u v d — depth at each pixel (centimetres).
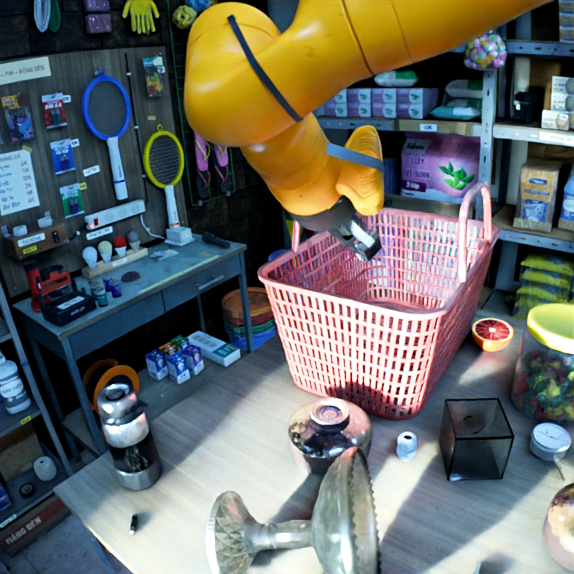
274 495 57.2
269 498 56.7
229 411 73.0
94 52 160.5
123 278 171.3
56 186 163.0
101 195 179.3
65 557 147.6
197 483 59.6
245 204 252.3
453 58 184.0
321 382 72.6
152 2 172.6
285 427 68.8
